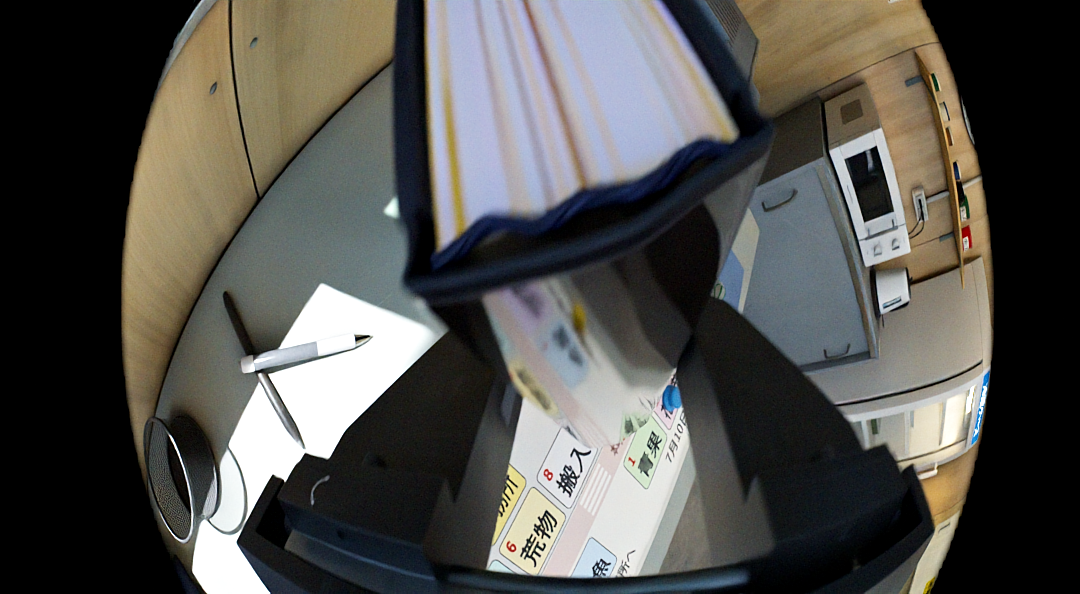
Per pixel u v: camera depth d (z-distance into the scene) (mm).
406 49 53
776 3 1061
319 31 211
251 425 255
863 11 794
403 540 51
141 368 128
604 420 142
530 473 400
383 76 371
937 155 827
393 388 94
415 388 93
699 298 73
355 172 345
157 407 176
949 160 657
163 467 165
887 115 978
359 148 350
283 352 270
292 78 220
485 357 61
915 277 1243
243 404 253
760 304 1542
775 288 1440
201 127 133
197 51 85
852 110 973
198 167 152
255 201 280
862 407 1253
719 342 99
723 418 77
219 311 248
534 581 58
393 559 53
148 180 84
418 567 53
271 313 283
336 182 333
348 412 314
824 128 1092
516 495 387
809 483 51
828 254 1181
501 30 54
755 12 1145
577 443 437
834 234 1118
